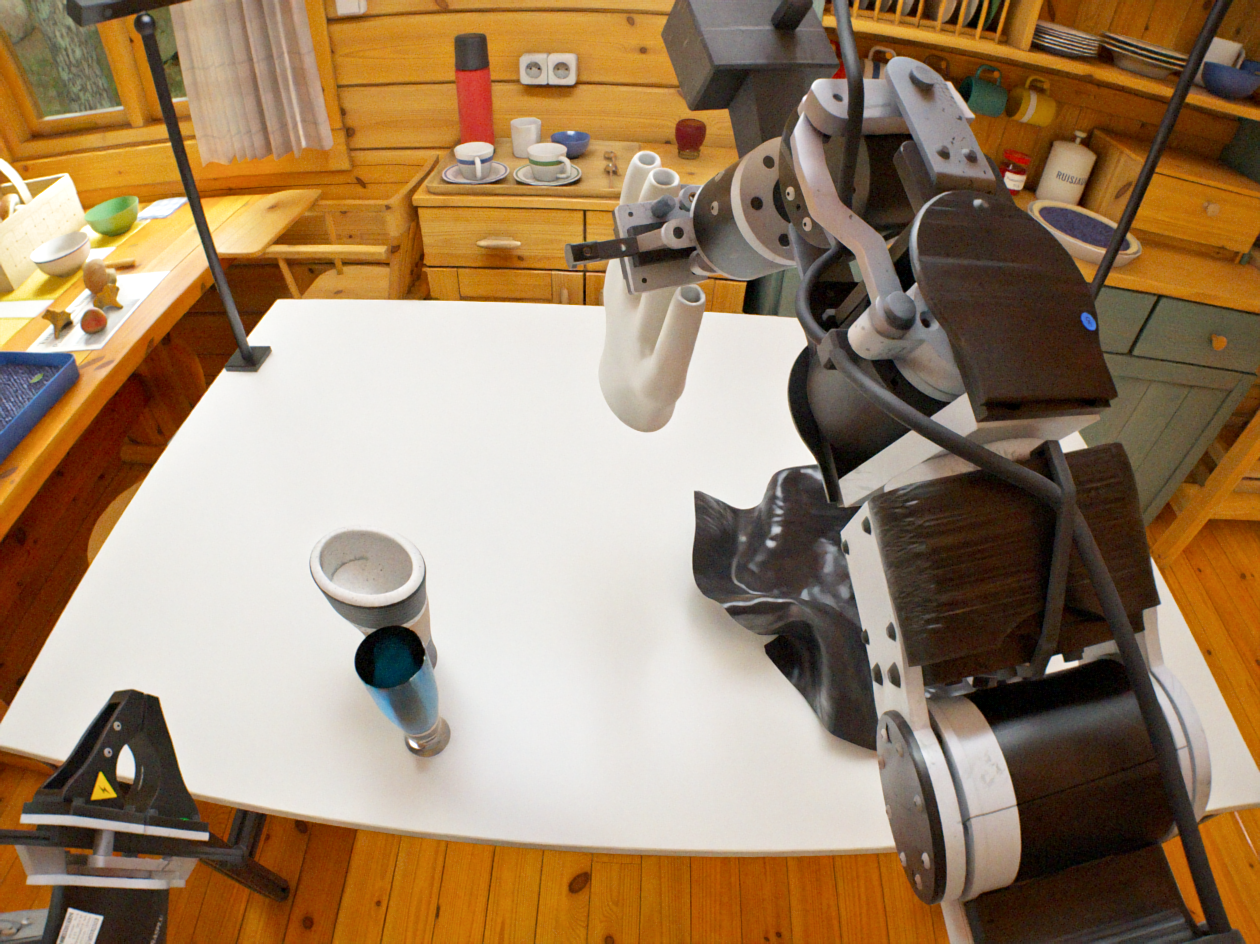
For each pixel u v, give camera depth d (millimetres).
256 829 1001
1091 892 147
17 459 867
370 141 1542
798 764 589
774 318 1141
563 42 1378
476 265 1361
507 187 1244
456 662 651
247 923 1033
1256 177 1277
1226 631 1580
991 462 158
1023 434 174
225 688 607
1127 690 156
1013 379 158
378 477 829
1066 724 154
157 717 308
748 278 328
